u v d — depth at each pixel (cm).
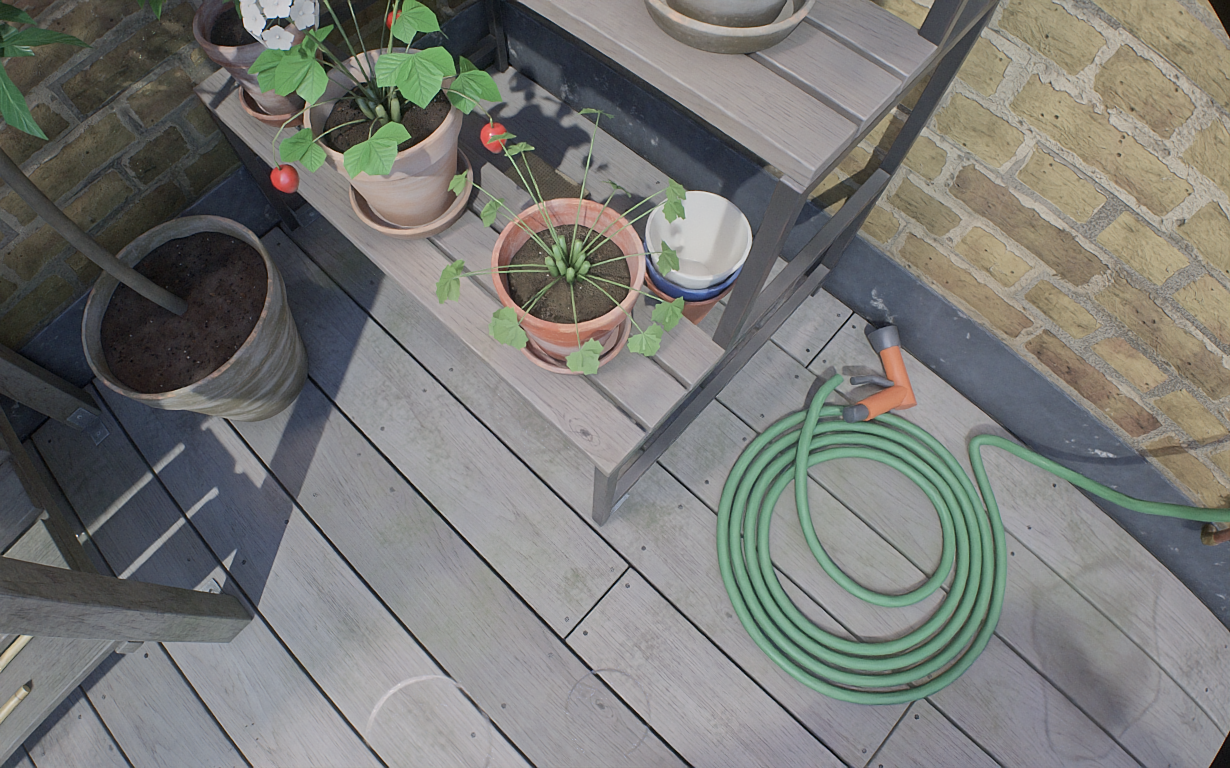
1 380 82.3
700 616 89.1
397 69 52.4
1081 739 80.8
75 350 98.5
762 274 53.0
